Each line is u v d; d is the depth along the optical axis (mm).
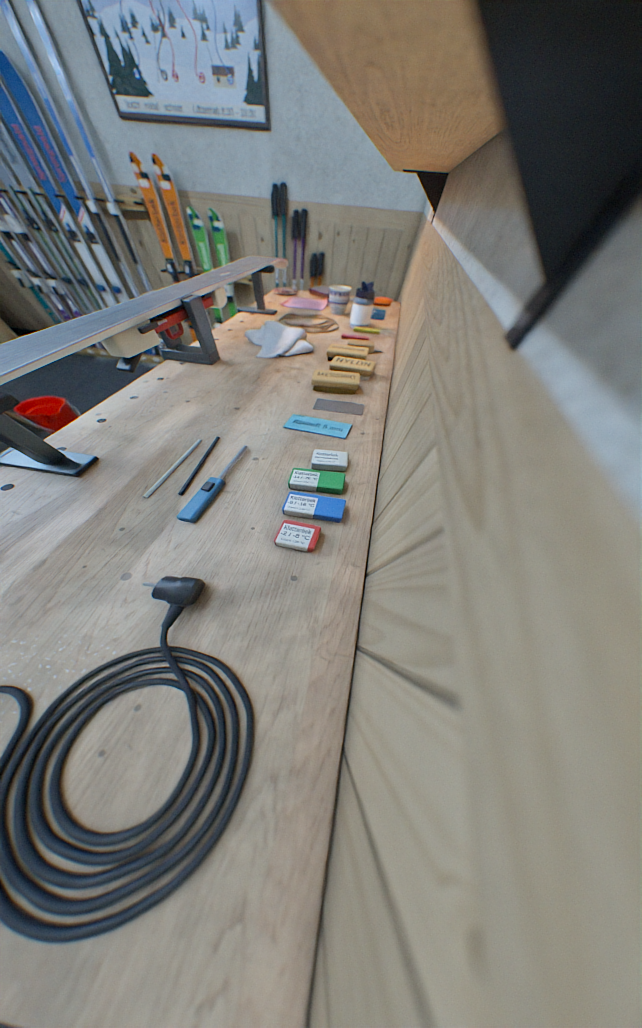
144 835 194
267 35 1103
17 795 199
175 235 1770
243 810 205
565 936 52
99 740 225
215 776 211
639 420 64
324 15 111
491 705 85
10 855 183
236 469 448
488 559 107
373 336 910
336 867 178
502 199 208
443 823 92
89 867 184
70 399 1996
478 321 189
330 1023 131
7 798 202
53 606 292
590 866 51
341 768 225
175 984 159
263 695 252
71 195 1608
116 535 354
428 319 395
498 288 169
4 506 373
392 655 180
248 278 1850
